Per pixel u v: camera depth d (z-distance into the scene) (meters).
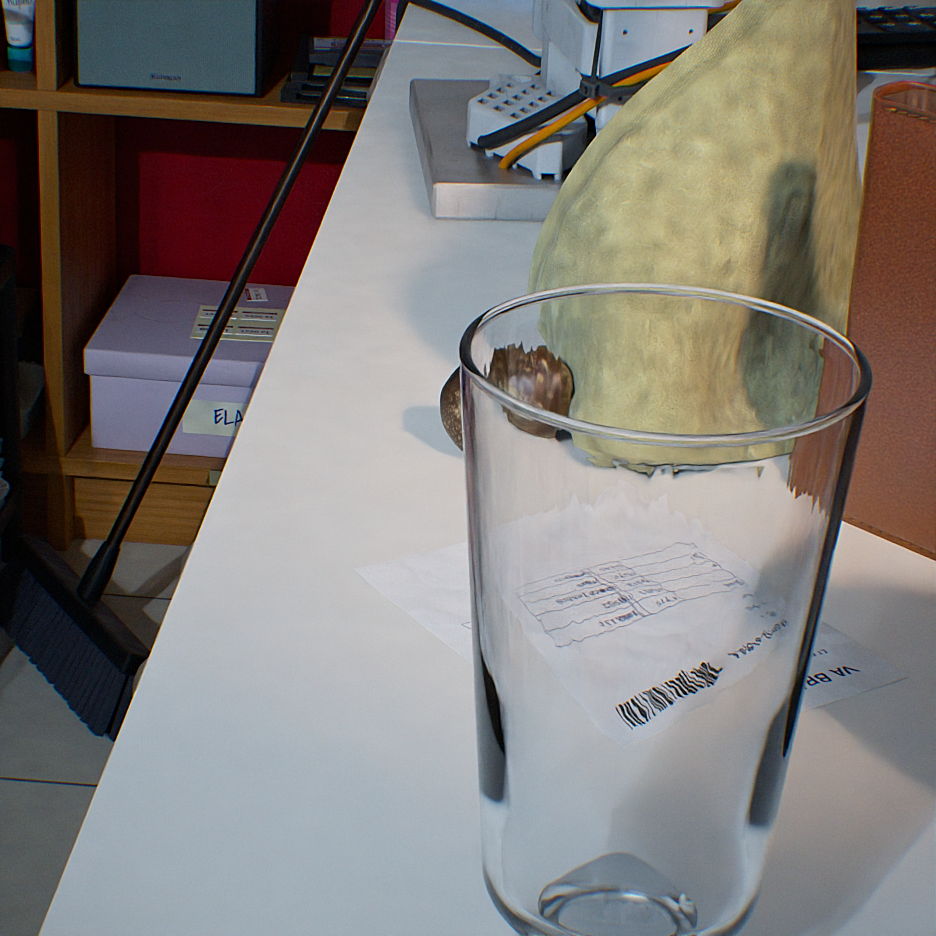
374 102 1.111
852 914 0.559
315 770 0.603
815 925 0.554
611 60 0.932
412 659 0.655
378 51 2.259
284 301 2.508
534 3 1.039
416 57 1.181
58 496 2.411
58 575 2.213
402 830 0.581
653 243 0.744
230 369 2.365
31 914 1.889
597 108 0.944
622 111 0.754
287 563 0.701
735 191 0.751
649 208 0.746
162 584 2.382
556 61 1.017
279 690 0.637
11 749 2.100
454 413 0.761
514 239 0.955
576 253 0.758
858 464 0.732
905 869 0.576
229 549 0.707
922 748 0.626
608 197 0.751
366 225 0.962
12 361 2.321
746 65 0.749
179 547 2.454
